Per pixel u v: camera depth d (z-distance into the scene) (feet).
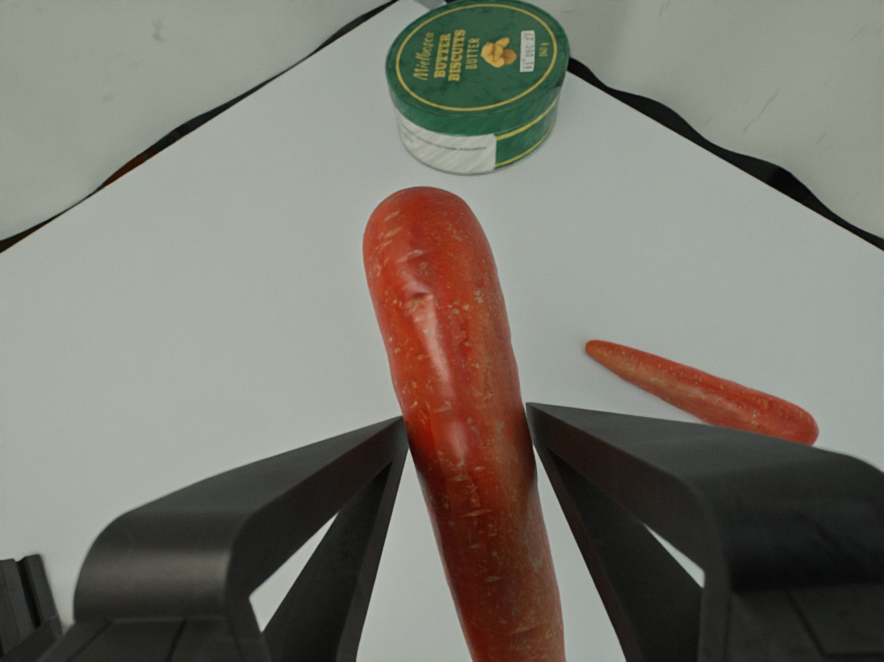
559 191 1.313
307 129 1.586
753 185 1.230
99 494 1.107
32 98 1.326
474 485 0.294
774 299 1.083
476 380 0.303
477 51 1.287
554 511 0.950
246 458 1.095
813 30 0.956
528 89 1.190
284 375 1.178
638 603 0.212
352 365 1.163
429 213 0.326
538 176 1.349
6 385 1.289
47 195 1.509
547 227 1.265
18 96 1.298
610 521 0.256
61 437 1.191
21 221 1.534
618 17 1.287
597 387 1.051
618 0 1.258
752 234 1.166
